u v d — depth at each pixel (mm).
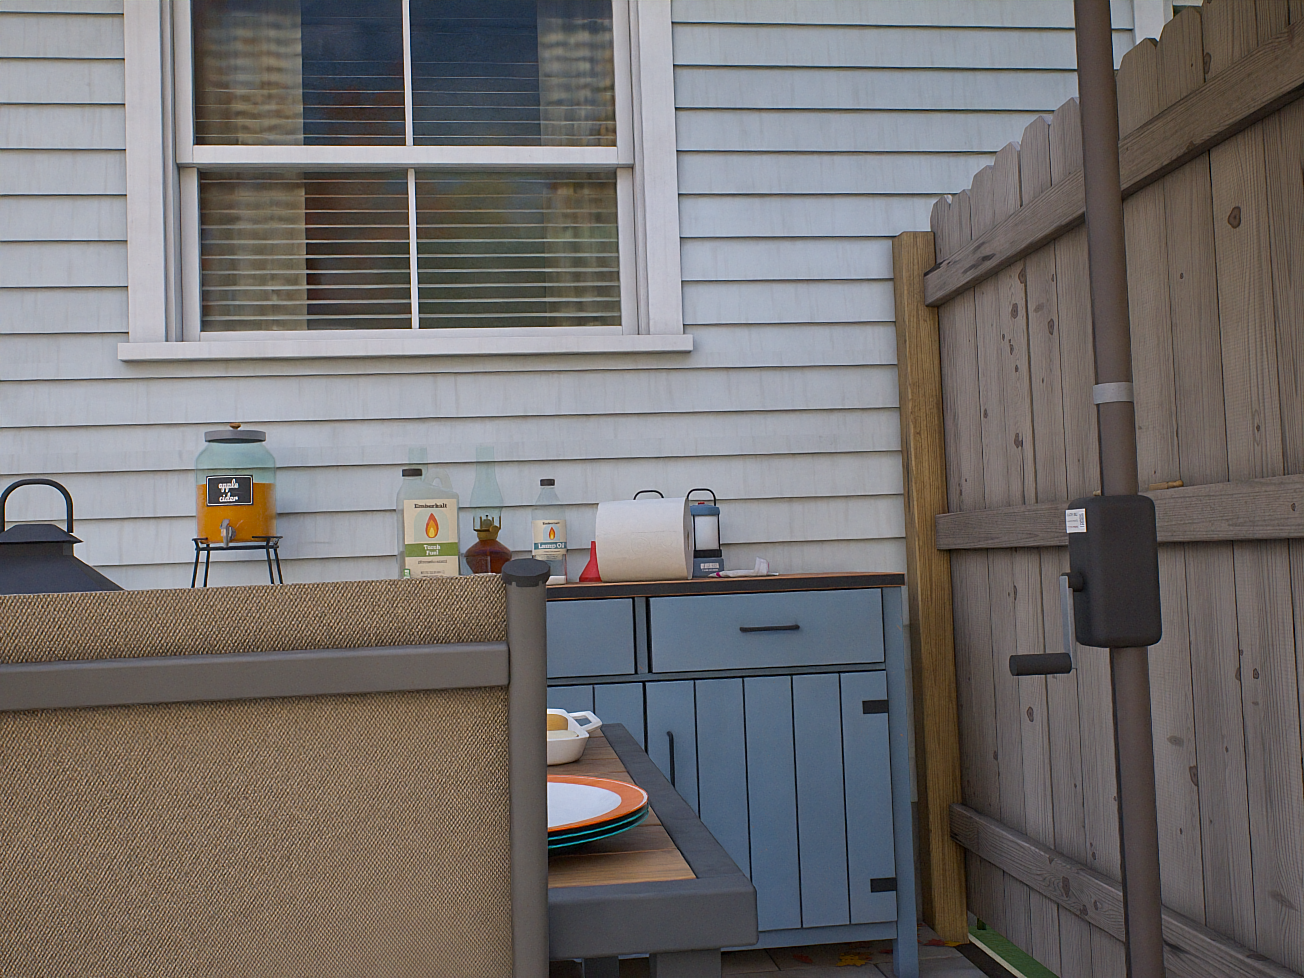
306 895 762
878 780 2849
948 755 3246
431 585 717
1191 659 2159
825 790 2833
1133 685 1352
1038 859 2706
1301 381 1847
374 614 716
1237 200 1988
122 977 758
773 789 2819
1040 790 2778
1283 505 1833
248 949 765
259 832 746
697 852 964
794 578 2855
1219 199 2037
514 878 767
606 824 961
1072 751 2620
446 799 760
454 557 2854
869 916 2829
